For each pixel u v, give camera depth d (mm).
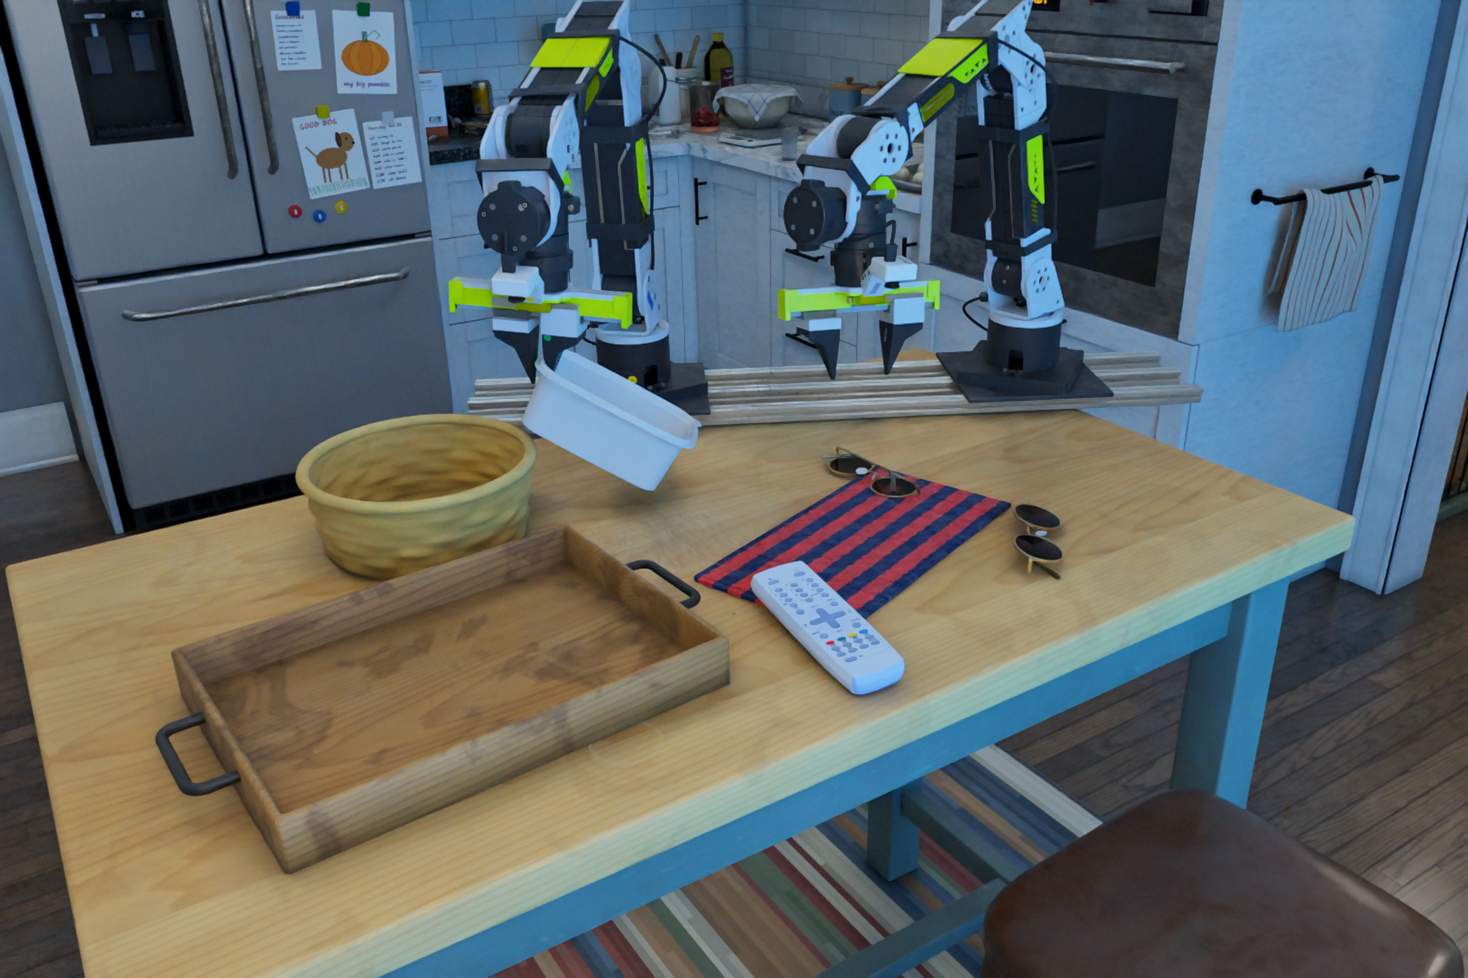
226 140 2997
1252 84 2263
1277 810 2215
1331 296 2497
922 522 1270
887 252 1251
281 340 3295
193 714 932
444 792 871
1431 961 1081
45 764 934
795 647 1062
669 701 977
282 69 3064
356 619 1080
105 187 2944
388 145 3269
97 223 2961
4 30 2963
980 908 1759
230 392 3269
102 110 2974
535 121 1158
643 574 1187
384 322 3432
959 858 1893
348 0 3096
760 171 3570
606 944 1944
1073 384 1574
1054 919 1131
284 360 3317
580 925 946
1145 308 2517
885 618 1104
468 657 1044
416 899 793
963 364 1607
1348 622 2799
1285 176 2412
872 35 3977
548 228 1165
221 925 776
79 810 881
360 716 968
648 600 1079
